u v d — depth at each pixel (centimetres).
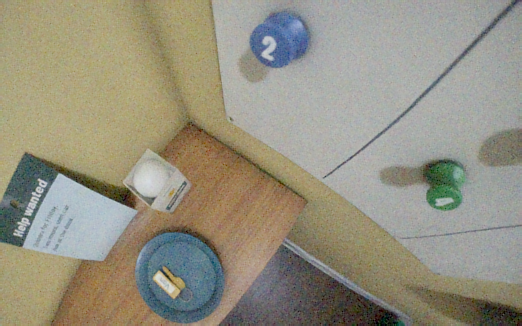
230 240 28.5
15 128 8.4
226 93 18.7
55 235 16.7
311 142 16.3
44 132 12.0
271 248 27.8
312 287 95.8
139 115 24.2
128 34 14.4
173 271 26.5
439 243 11.0
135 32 14.9
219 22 10.6
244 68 13.8
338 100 10.5
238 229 29.1
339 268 69.9
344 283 93.3
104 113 18.5
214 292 25.0
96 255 25.0
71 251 19.9
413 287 26.3
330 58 8.4
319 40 7.8
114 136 22.1
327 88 10.3
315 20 6.9
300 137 16.9
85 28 9.8
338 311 88.0
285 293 95.6
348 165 15.0
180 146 34.5
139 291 23.5
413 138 7.9
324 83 10.2
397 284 33.0
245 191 31.2
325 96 11.0
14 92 6.9
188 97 27.4
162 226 29.4
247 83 15.2
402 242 16.9
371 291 70.2
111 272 26.2
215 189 31.5
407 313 60.5
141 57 18.1
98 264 26.6
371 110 9.1
